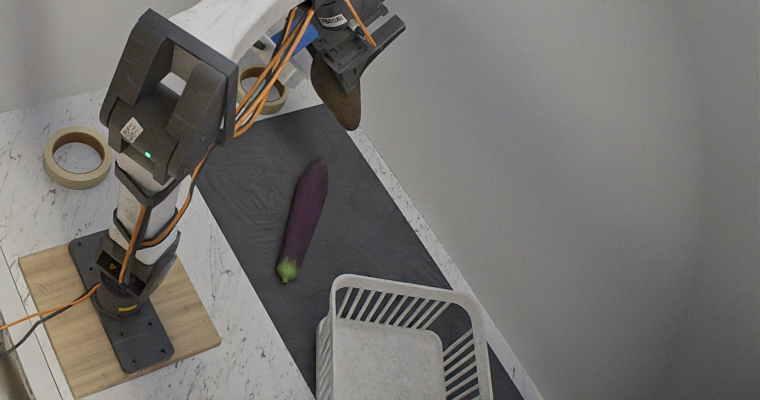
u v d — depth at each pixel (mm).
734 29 663
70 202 1080
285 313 1042
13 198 1065
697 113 726
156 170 679
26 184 1083
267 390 971
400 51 1139
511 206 1013
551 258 968
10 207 1056
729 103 689
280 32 877
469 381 951
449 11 1024
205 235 1093
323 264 1102
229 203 1133
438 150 1121
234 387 965
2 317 978
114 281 919
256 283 1061
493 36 964
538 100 925
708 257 751
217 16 638
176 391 947
